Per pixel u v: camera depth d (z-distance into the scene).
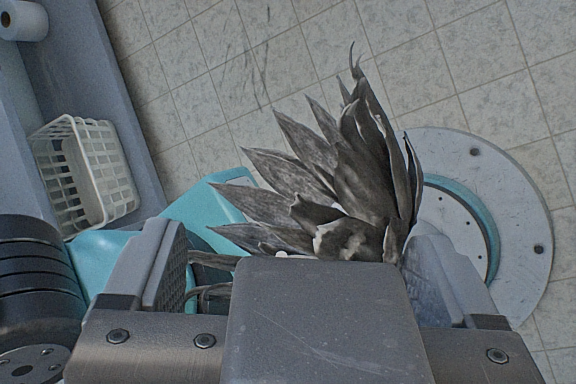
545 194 1.206
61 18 1.613
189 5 1.559
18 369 0.469
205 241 0.616
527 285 1.214
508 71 1.196
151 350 0.113
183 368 0.110
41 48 1.677
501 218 1.214
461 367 0.115
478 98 1.236
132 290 0.139
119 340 0.115
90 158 1.657
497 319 0.138
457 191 1.196
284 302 0.095
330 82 1.398
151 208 1.581
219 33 1.529
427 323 0.159
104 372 0.107
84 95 1.626
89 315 0.122
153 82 1.673
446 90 1.266
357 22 1.336
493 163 1.201
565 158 1.174
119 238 0.573
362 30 1.334
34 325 0.440
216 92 1.570
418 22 1.268
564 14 1.127
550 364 1.267
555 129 1.173
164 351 0.113
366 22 1.326
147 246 0.157
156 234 0.163
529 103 1.188
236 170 0.641
